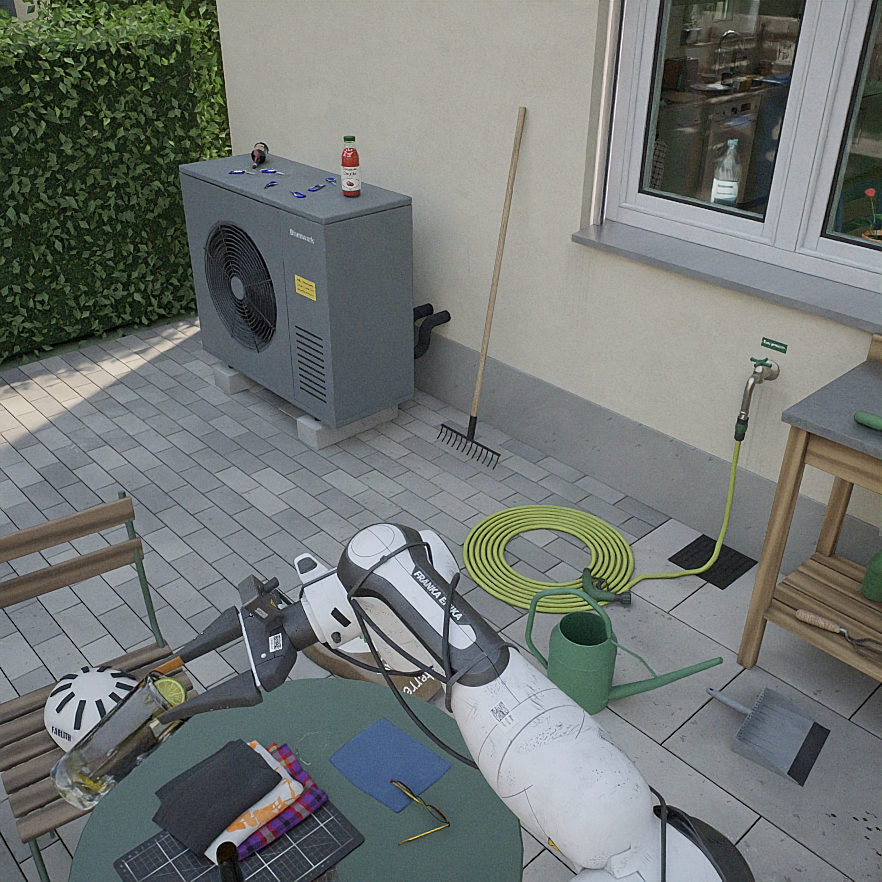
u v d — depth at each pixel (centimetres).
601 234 316.5
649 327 312.5
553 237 331.2
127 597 292.1
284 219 336.1
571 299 334.8
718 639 276.9
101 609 286.8
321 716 156.3
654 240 308.6
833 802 225.7
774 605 257.2
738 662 267.2
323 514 333.6
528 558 311.3
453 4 329.3
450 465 364.1
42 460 365.4
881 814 222.8
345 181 337.7
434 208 374.0
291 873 130.2
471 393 394.7
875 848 214.6
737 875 74.8
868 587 258.4
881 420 214.8
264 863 131.6
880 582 255.2
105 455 369.1
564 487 350.6
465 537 321.7
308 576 109.7
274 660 103.6
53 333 460.0
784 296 266.9
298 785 139.9
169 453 370.8
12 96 406.2
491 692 82.0
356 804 140.8
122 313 481.7
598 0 284.4
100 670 181.9
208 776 141.2
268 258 354.0
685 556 312.2
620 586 296.0
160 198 463.2
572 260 328.2
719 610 288.5
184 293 493.5
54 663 265.9
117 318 475.0
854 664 237.9
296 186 353.7
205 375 434.5
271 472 358.6
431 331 401.7
